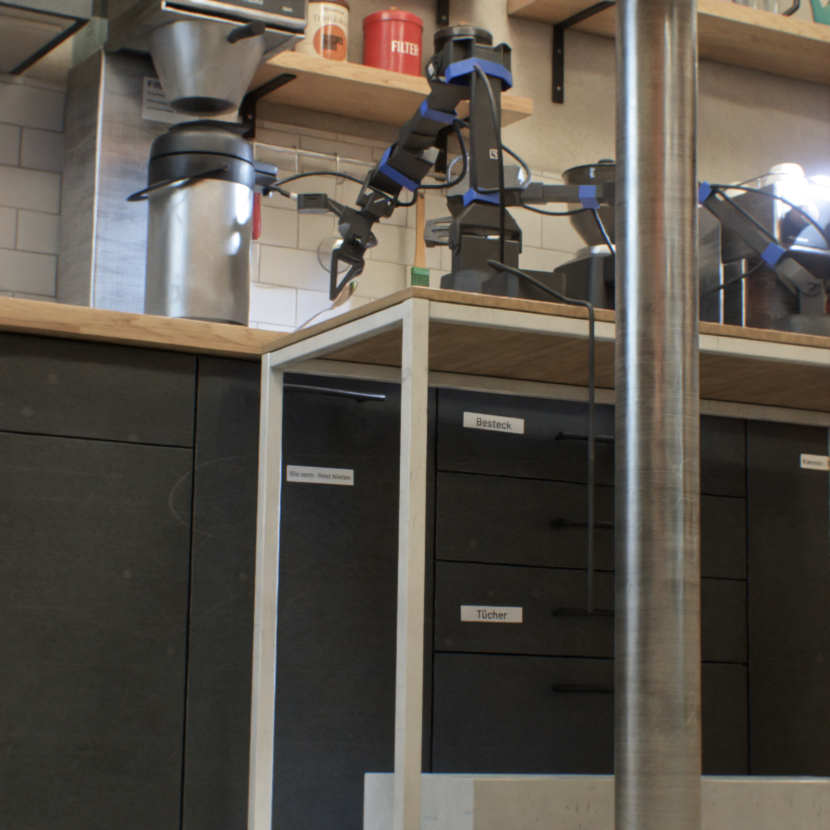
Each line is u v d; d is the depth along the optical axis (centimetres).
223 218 324.7
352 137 387.7
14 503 285.1
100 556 290.3
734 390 324.4
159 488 296.2
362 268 323.1
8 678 281.3
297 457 308.0
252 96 375.3
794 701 349.1
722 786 279.9
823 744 351.0
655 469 172.2
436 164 395.7
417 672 252.7
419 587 254.5
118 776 287.3
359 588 310.3
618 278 177.4
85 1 327.2
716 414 334.0
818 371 306.7
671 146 176.9
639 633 170.5
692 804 168.7
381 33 379.2
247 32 321.1
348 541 310.4
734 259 378.7
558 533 329.6
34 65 358.5
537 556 327.0
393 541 314.3
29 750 281.5
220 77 329.6
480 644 319.6
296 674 303.1
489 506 323.8
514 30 411.0
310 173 329.8
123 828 286.7
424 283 383.7
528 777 276.3
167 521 296.1
